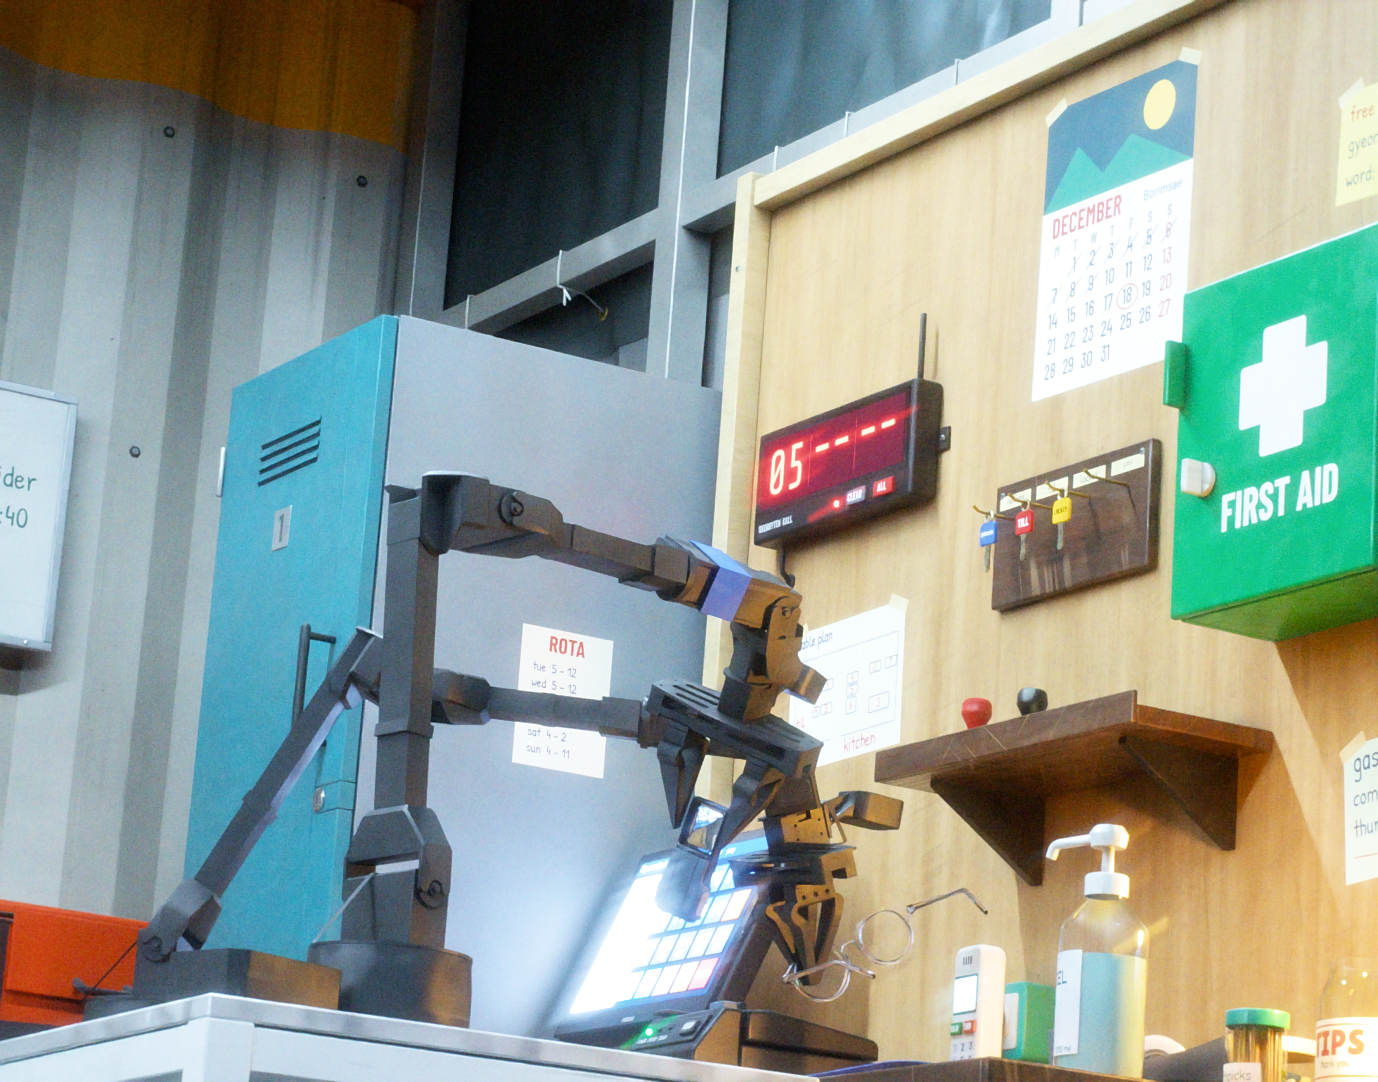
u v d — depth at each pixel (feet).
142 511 16.905
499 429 14.293
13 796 16.498
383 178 17.798
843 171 14.387
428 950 9.839
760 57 15.713
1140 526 12.454
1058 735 11.798
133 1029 9.275
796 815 11.398
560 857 14.112
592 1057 9.354
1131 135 12.961
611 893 14.192
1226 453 11.570
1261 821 11.740
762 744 11.082
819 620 14.031
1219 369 11.674
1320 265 11.361
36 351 16.918
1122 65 13.081
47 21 17.218
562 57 17.212
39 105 17.128
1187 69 12.764
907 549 13.635
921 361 13.674
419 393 14.151
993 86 13.565
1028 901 12.655
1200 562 11.578
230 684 14.667
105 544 16.794
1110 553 12.562
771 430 14.556
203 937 11.406
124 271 17.070
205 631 17.090
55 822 16.482
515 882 14.002
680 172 15.657
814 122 15.261
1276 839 11.665
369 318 17.635
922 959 13.098
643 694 14.406
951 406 13.569
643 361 16.050
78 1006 14.805
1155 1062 10.498
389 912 9.957
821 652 13.978
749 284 14.740
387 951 9.808
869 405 13.795
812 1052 12.292
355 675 11.340
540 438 14.374
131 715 16.713
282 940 13.882
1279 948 11.561
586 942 14.105
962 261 13.680
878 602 13.728
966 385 13.514
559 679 14.236
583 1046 9.350
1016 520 12.850
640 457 14.578
